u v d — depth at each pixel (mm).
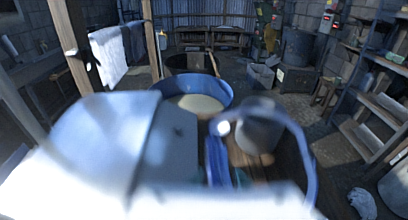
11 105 169
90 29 2037
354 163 1077
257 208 71
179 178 229
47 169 170
